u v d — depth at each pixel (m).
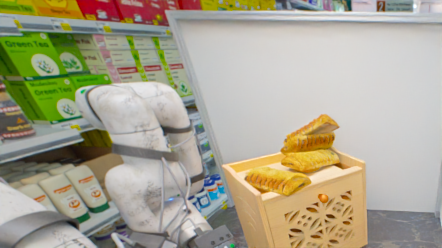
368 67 0.873
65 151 1.320
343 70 0.883
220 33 0.851
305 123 0.983
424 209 1.140
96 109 0.478
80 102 0.506
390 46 0.838
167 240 0.402
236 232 1.003
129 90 0.504
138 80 1.352
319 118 0.747
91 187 1.101
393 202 1.132
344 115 0.958
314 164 0.746
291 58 0.874
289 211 0.688
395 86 0.897
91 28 1.128
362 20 0.792
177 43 0.857
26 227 0.260
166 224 0.576
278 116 0.976
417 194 1.105
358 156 1.036
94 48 1.172
